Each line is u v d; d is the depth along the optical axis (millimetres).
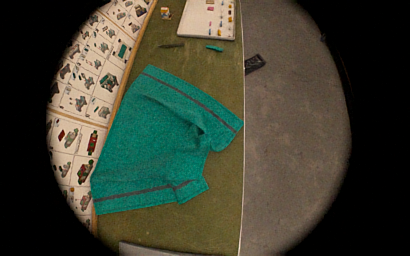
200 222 397
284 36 1723
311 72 1546
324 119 1368
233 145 464
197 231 390
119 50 535
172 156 439
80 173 391
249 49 1651
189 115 471
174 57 577
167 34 620
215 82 536
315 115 1384
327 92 1464
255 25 1785
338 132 1320
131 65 566
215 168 444
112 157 454
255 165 1256
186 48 590
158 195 419
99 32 455
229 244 375
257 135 1338
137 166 439
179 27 617
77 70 396
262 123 1372
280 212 1127
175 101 511
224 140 465
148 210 409
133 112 503
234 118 487
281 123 1367
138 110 504
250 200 1169
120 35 537
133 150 462
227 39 593
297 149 1286
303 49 1656
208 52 580
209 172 440
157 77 543
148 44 605
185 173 410
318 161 1243
